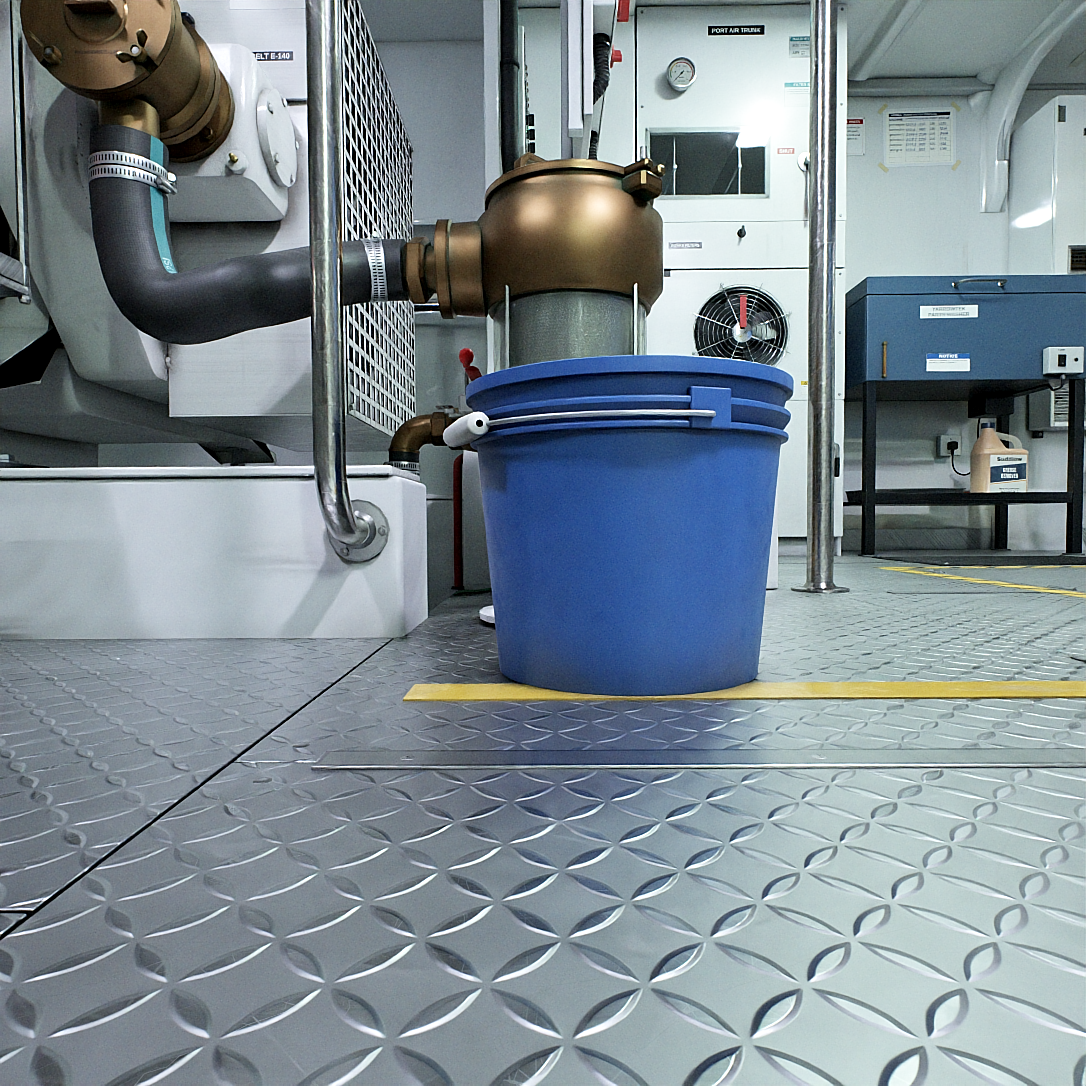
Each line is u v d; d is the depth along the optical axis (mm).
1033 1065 179
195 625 856
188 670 668
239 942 234
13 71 806
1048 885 267
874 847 299
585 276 865
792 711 511
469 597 1293
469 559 1399
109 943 234
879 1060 181
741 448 551
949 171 3076
